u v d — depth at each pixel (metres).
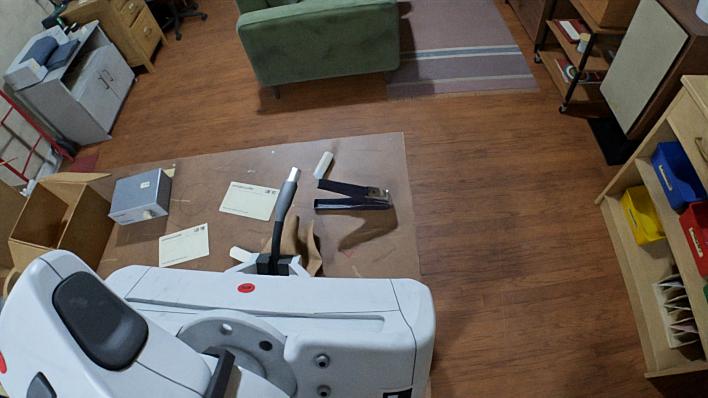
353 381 0.142
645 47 1.170
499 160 1.737
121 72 2.325
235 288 0.191
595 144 1.709
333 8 1.607
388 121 1.955
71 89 1.976
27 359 0.077
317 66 1.897
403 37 2.328
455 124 1.888
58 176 0.754
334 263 0.669
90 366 0.073
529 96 1.934
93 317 0.085
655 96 1.184
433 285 1.465
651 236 1.307
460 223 1.593
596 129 1.744
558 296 1.354
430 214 1.636
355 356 0.138
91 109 2.015
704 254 0.897
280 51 1.793
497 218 1.579
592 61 1.588
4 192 0.710
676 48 0.995
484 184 1.678
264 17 1.639
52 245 0.772
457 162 1.762
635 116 1.319
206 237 0.731
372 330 0.164
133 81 2.532
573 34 1.673
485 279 1.444
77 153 2.227
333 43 1.769
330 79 2.195
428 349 0.147
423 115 1.947
